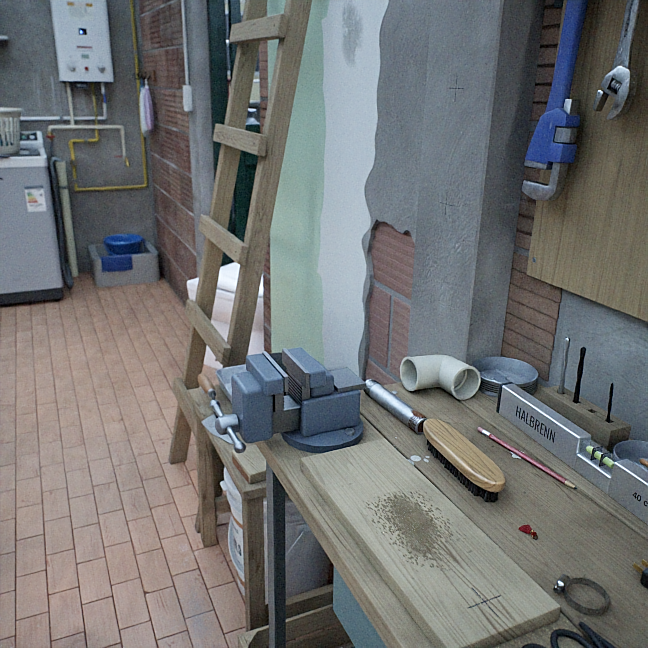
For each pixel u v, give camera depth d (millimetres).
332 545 728
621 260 926
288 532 1633
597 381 1018
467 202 1124
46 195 3820
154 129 4197
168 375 3101
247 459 1446
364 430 961
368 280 1653
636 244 899
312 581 1736
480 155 1075
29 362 3211
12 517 2088
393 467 839
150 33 3930
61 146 4370
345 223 1730
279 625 1167
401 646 598
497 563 675
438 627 594
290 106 1720
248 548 1448
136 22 4302
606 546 730
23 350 3350
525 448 924
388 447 884
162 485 2267
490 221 1113
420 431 954
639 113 867
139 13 4160
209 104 3131
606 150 925
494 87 1027
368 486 799
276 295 2329
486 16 1017
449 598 628
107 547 1964
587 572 690
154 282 4495
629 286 919
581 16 903
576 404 966
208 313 2238
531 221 1107
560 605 646
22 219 3810
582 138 962
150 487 2254
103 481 2283
